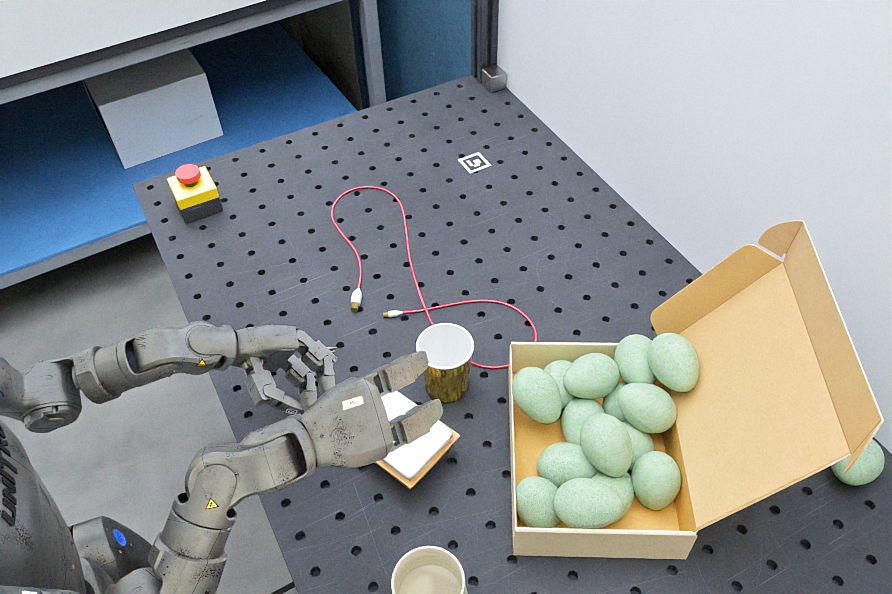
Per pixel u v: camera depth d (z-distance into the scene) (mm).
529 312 1192
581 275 1240
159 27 1815
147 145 2288
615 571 923
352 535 961
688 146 1149
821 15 865
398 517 975
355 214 1350
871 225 909
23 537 684
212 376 1127
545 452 977
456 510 979
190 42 1893
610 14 1198
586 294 1213
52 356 2136
